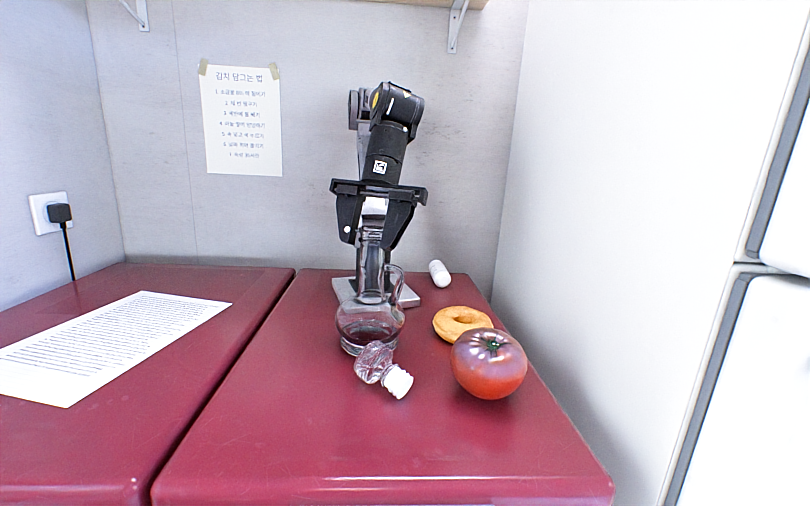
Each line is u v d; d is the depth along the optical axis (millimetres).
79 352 505
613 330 495
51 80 752
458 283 859
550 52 715
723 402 338
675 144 402
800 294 282
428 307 716
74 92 809
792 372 291
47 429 372
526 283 788
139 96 888
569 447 385
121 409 405
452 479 341
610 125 518
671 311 399
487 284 1070
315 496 326
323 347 552
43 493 312
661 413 408
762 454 313
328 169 958
